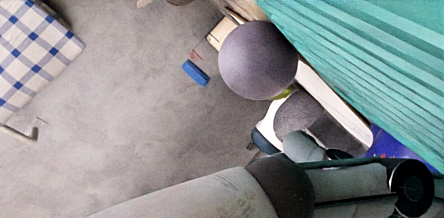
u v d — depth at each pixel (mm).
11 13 569
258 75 278
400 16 82
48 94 706
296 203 99
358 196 109
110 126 773
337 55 165
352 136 718
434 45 76
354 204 107
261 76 279
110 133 779
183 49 755
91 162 792
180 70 772
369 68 139
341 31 123
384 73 122
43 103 710
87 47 694
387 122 202
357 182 111
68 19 664
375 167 117
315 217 103
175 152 849
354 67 157
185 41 749
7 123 704
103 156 795
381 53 110
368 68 139
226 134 874
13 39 583
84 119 749
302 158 176
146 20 708
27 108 704
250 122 882
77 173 792
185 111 814
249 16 421
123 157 812
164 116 803
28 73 600
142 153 823
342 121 594
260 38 278
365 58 128
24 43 587
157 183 868
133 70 740
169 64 759
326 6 115
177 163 863
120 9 685
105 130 773
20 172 751
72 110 733
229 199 92
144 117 789
